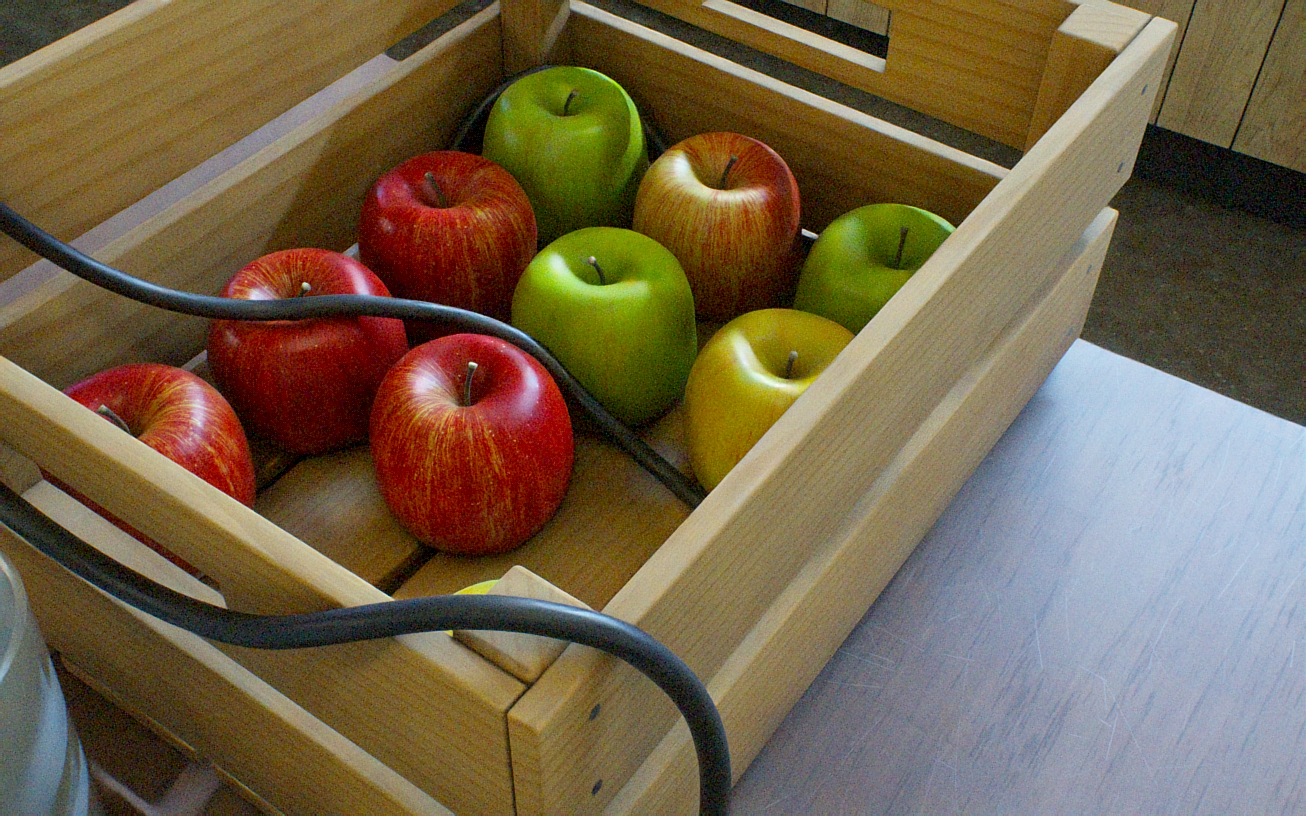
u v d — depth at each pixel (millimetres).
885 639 537
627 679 346
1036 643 537
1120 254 1988
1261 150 1980
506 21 678
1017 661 531
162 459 368
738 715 441
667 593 344
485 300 601
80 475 387
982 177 600
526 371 523
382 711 361
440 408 510
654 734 381
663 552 350
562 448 528
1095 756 505
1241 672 531
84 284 544
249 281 556
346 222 651
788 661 462
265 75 573
